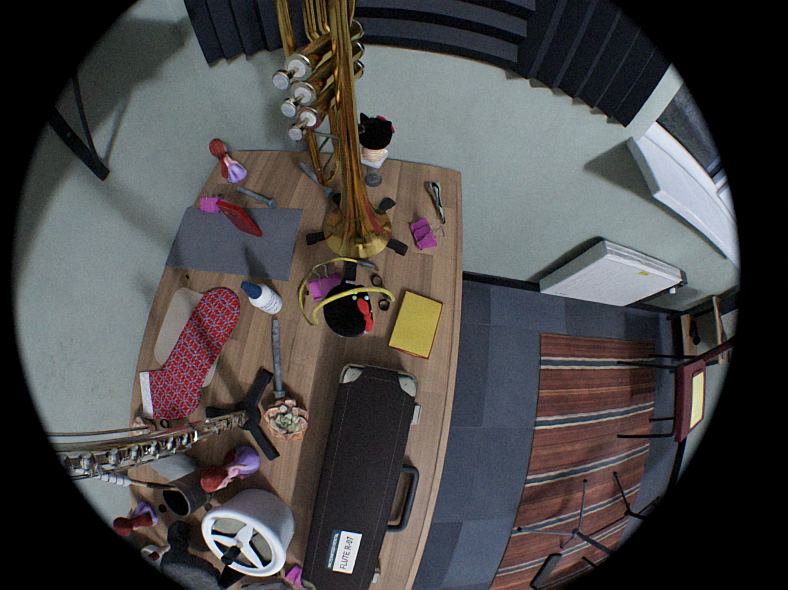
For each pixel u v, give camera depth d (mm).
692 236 457
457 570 674
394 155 583
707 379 686
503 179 582
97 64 132
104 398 262
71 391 188
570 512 743
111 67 163
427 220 467
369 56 352
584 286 860
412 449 326
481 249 943
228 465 251
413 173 510
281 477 302
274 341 370
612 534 580
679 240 513
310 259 434
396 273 427
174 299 395
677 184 284
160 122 329
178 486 198
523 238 811
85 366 230
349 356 377
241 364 365
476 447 944
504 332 1140
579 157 439
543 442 927
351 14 163
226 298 397
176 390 336
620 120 290
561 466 867
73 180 183
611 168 425
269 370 364
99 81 156
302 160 522
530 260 945
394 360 376
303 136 200
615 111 283
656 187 276
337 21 130
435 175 510
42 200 132
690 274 651
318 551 216
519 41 250
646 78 182
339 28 136
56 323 177
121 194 292
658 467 719
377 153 411
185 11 216
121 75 193
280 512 255
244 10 238
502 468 897
